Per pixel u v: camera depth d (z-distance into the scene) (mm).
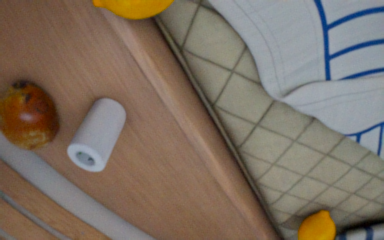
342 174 331
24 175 406
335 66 226
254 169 350
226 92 275
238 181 361
